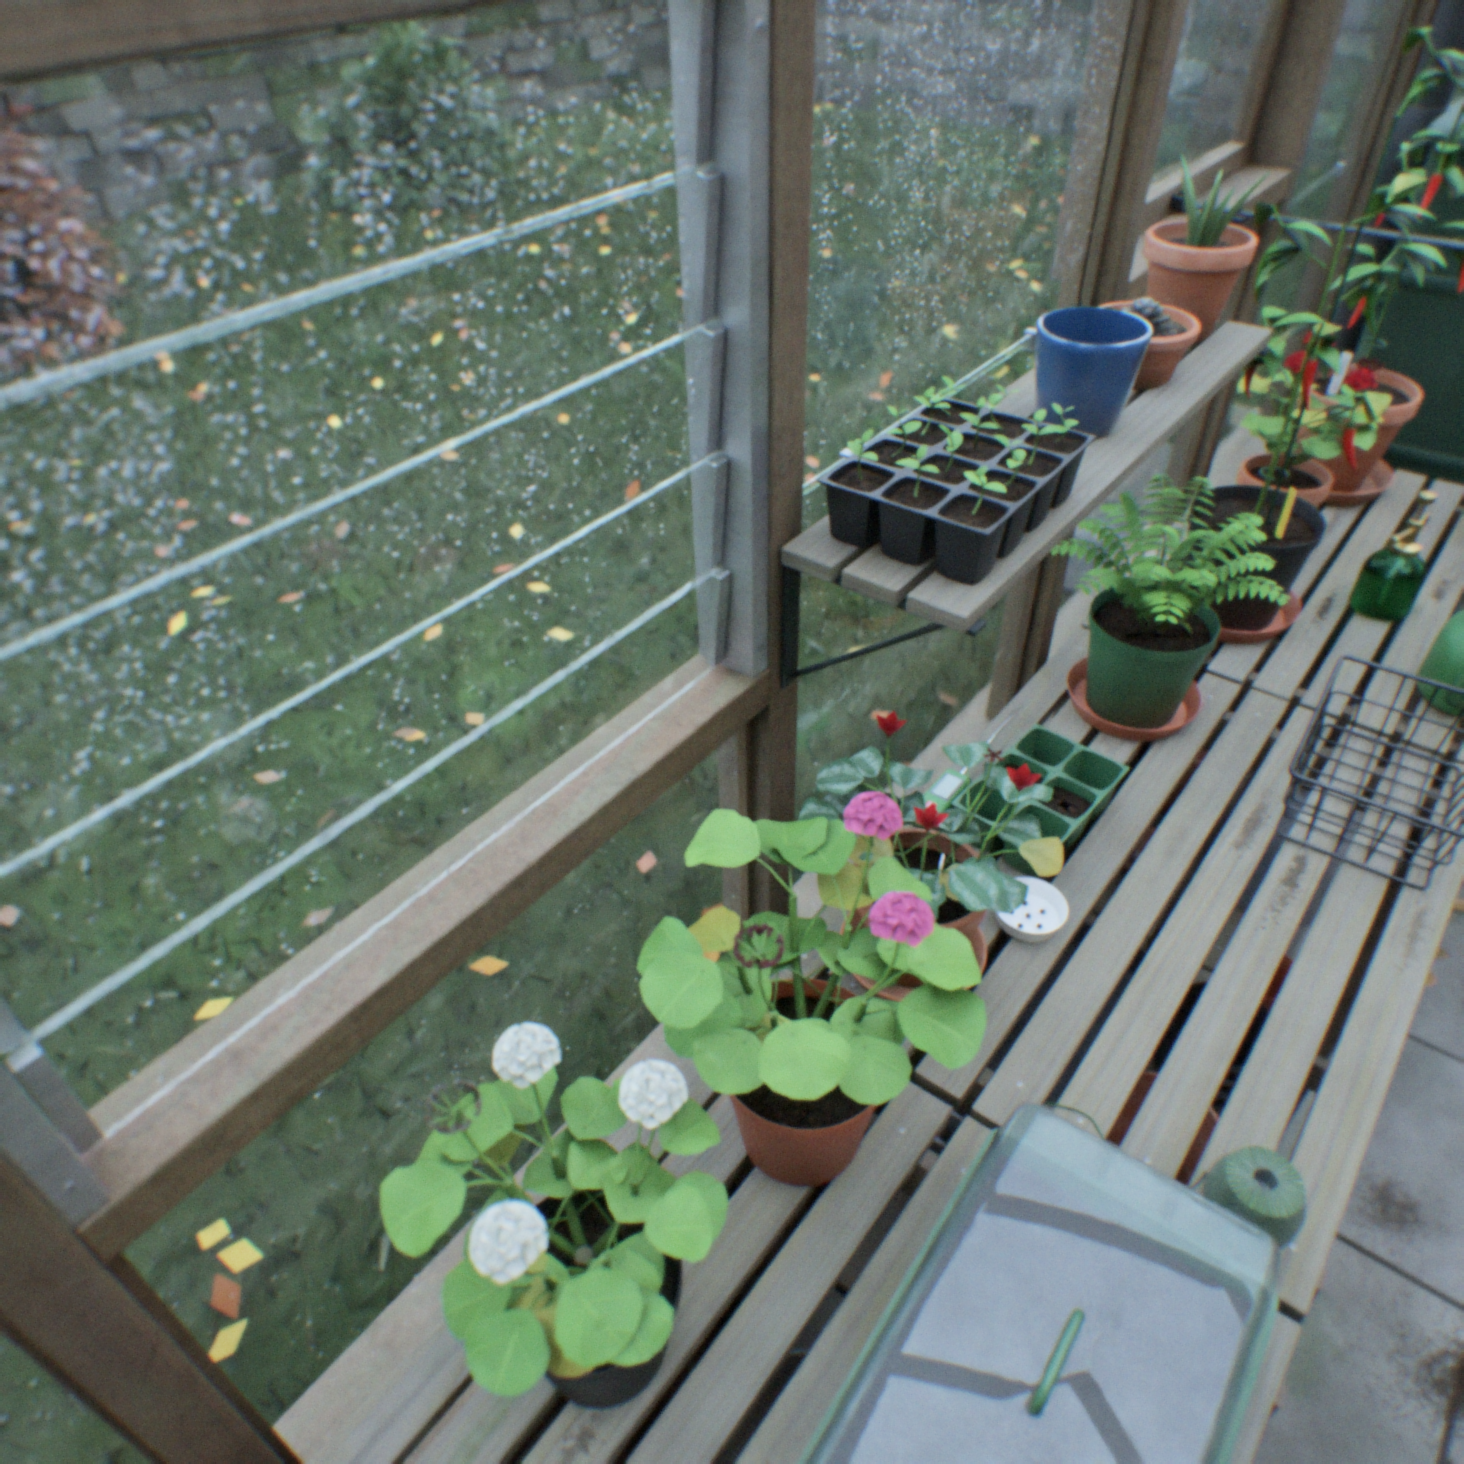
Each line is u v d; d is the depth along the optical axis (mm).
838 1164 887
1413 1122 1791
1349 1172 906
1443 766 1348
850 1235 874
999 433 891
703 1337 828
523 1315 627
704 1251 628
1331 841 1194
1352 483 1762
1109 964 1074
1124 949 1088
